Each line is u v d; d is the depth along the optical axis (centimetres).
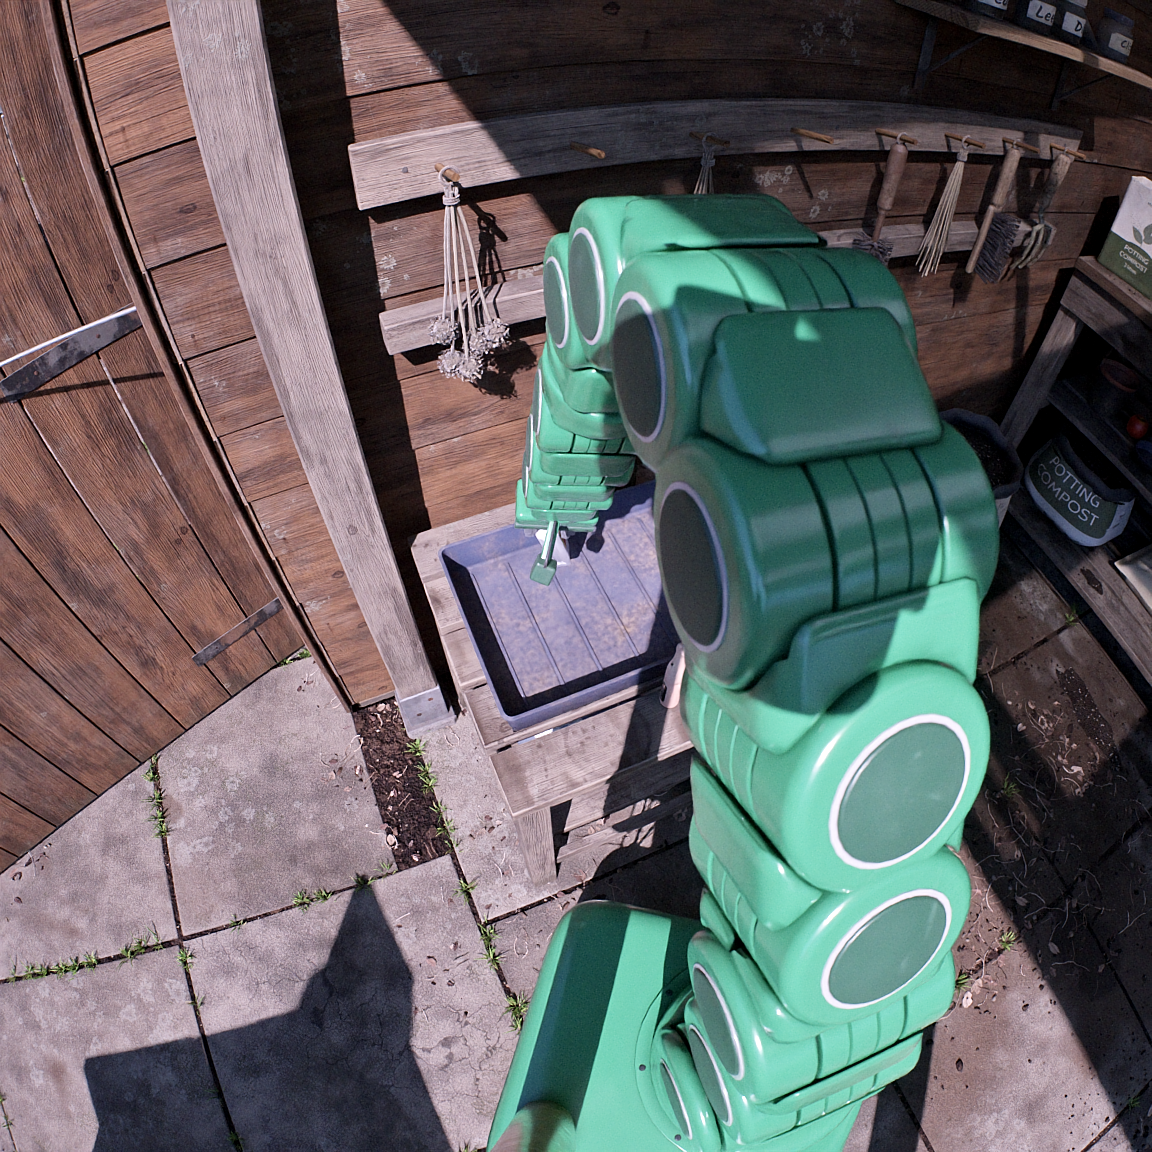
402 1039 114.2
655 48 71.7
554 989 53.4
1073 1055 106.1
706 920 32.8
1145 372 125.1
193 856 133.0
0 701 103.2
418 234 80.4
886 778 21.8
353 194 72.4
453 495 118.6
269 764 147.7
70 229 72.3
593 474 59.4
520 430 114.2
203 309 74.6
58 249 72.6
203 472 114.8
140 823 136.3
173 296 71.4
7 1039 99.1
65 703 116.6
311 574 118.0
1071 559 171.9
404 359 93.9
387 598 115.5
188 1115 98.7
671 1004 50.0
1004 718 157.6
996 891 131.3
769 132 84.6
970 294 134.1
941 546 22.1
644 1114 46.4
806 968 23.7
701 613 23.6
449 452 111.2
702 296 22.5
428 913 130.1
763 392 21.5
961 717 22.5
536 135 73.8
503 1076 111.0
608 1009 52.0
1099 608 161.7
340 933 126.2
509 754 93.8
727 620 22.2
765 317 22.4
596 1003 52.4
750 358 21.8
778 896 24.0
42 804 123.6
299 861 134.6
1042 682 163.8
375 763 149.9
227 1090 103.4
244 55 47.7
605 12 66.1
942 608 22.0
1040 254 120.1
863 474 21.6
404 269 83.2
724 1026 29.1
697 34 71.8
